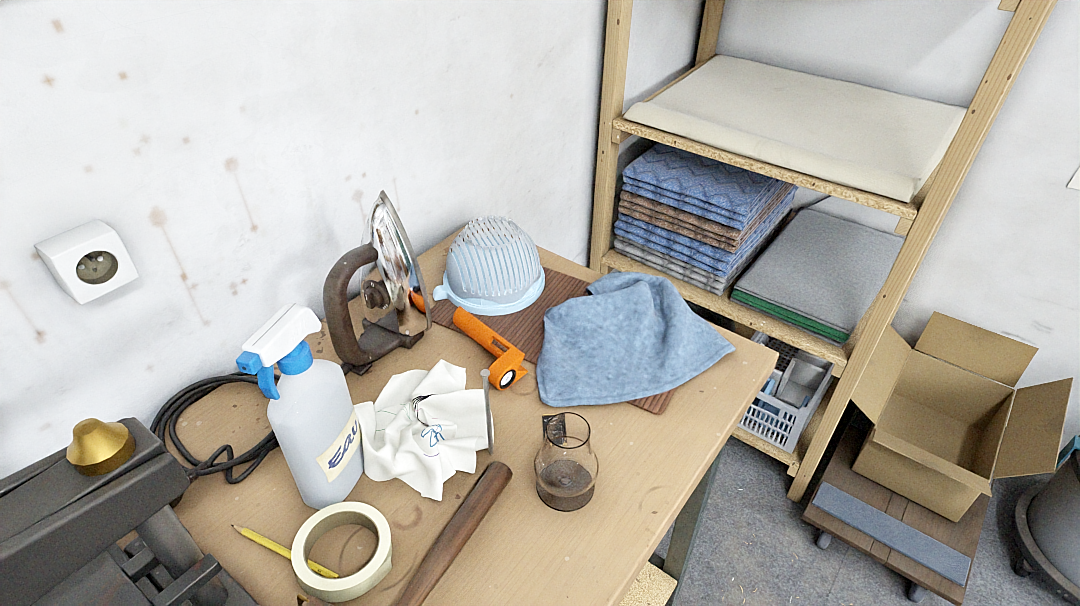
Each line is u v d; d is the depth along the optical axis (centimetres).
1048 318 159.4
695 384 89.7
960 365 168.4
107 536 45.9
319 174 91.3
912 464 152.7
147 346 81.1
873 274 152.0
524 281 99.8
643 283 98.9
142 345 80.5
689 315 97.0
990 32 137.1
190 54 71.3
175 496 49.2
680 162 152.2
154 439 47.9
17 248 65.8
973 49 140.3
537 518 74.1
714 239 148.3
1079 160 139.5
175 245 78.6
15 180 63.4
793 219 170.2
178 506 75.5
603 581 68.5
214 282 84.9
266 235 88.3
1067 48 131.4
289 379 64.6
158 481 47.4
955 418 176.9
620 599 69.7
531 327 98.0
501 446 81.7
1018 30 93.0
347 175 95.4
